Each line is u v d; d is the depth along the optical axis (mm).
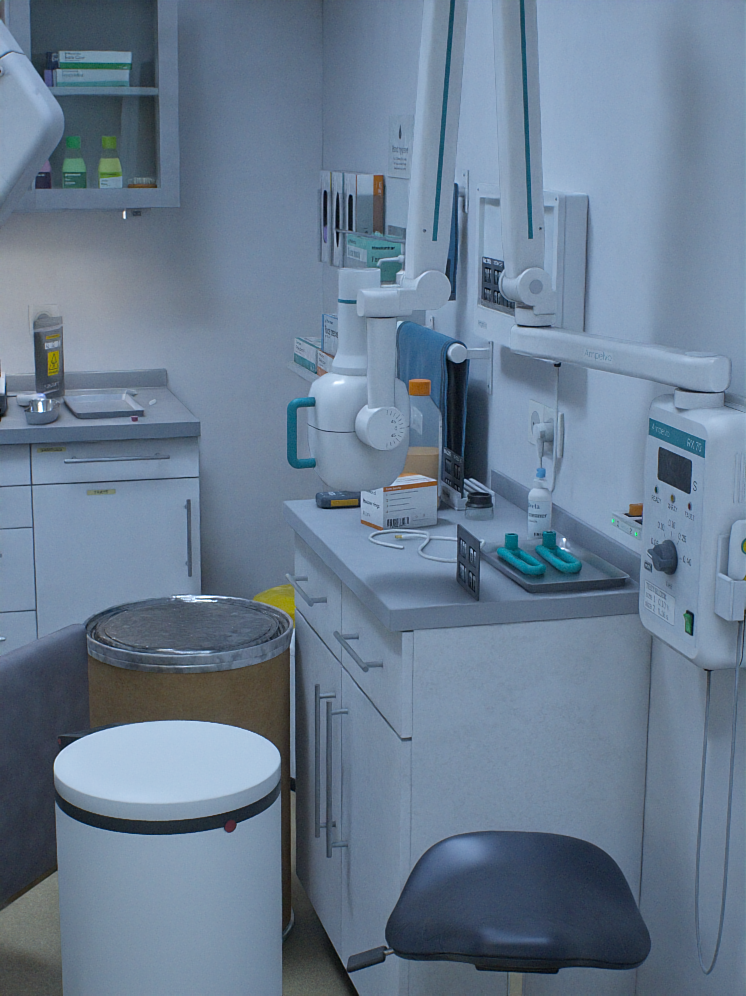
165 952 2486
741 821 2511
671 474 2462
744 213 2407
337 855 3194
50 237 4695
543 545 2972
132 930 2482
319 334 4951
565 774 2801
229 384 4913
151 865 2456
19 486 4246
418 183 2612
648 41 2686
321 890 3347
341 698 3102
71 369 4787
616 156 2833
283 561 5070
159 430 4279
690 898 2697
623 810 2844
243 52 4722
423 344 3622
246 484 4990
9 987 3288
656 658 2780
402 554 2990
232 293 4859
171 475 4339
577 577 2838
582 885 2536
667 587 2495
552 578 2831
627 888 2577
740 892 2525
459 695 2721
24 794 3008
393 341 2645
